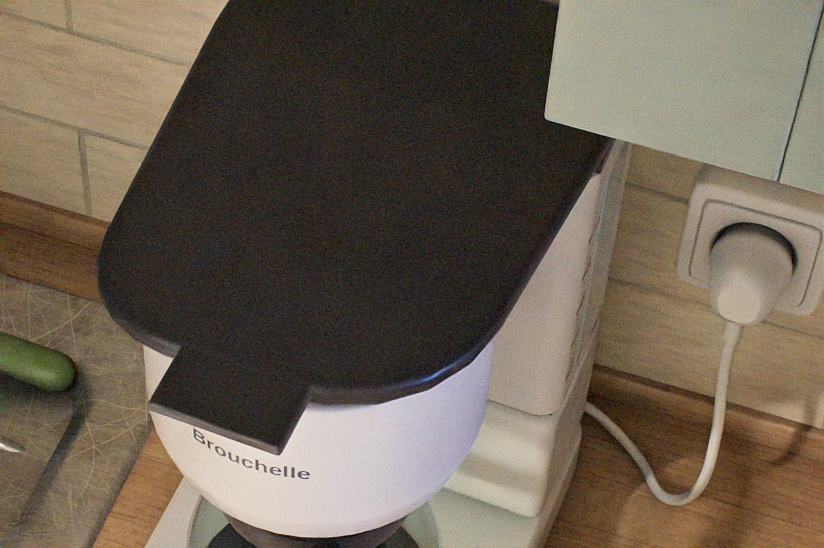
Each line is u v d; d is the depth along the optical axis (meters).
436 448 0.874
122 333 1.226
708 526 1.163
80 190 1.239
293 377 0.806
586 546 1.151
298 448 0.841
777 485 1.182
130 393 1.199
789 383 1.160
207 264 0.840
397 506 0.888
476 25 0.935
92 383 1.202
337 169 0.876
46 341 1.219
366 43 0.925
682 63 0.577
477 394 0.883
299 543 0.943
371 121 0.895
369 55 0.920
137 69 1.144
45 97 1.187
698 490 1.132
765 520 1.167
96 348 1.218
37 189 1.251
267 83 0.906
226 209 0.859
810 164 0.589
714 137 0.593
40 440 1.183
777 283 1.013
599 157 0.893
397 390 0.809
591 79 0.592
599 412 1.193
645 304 1.151
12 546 1.132
